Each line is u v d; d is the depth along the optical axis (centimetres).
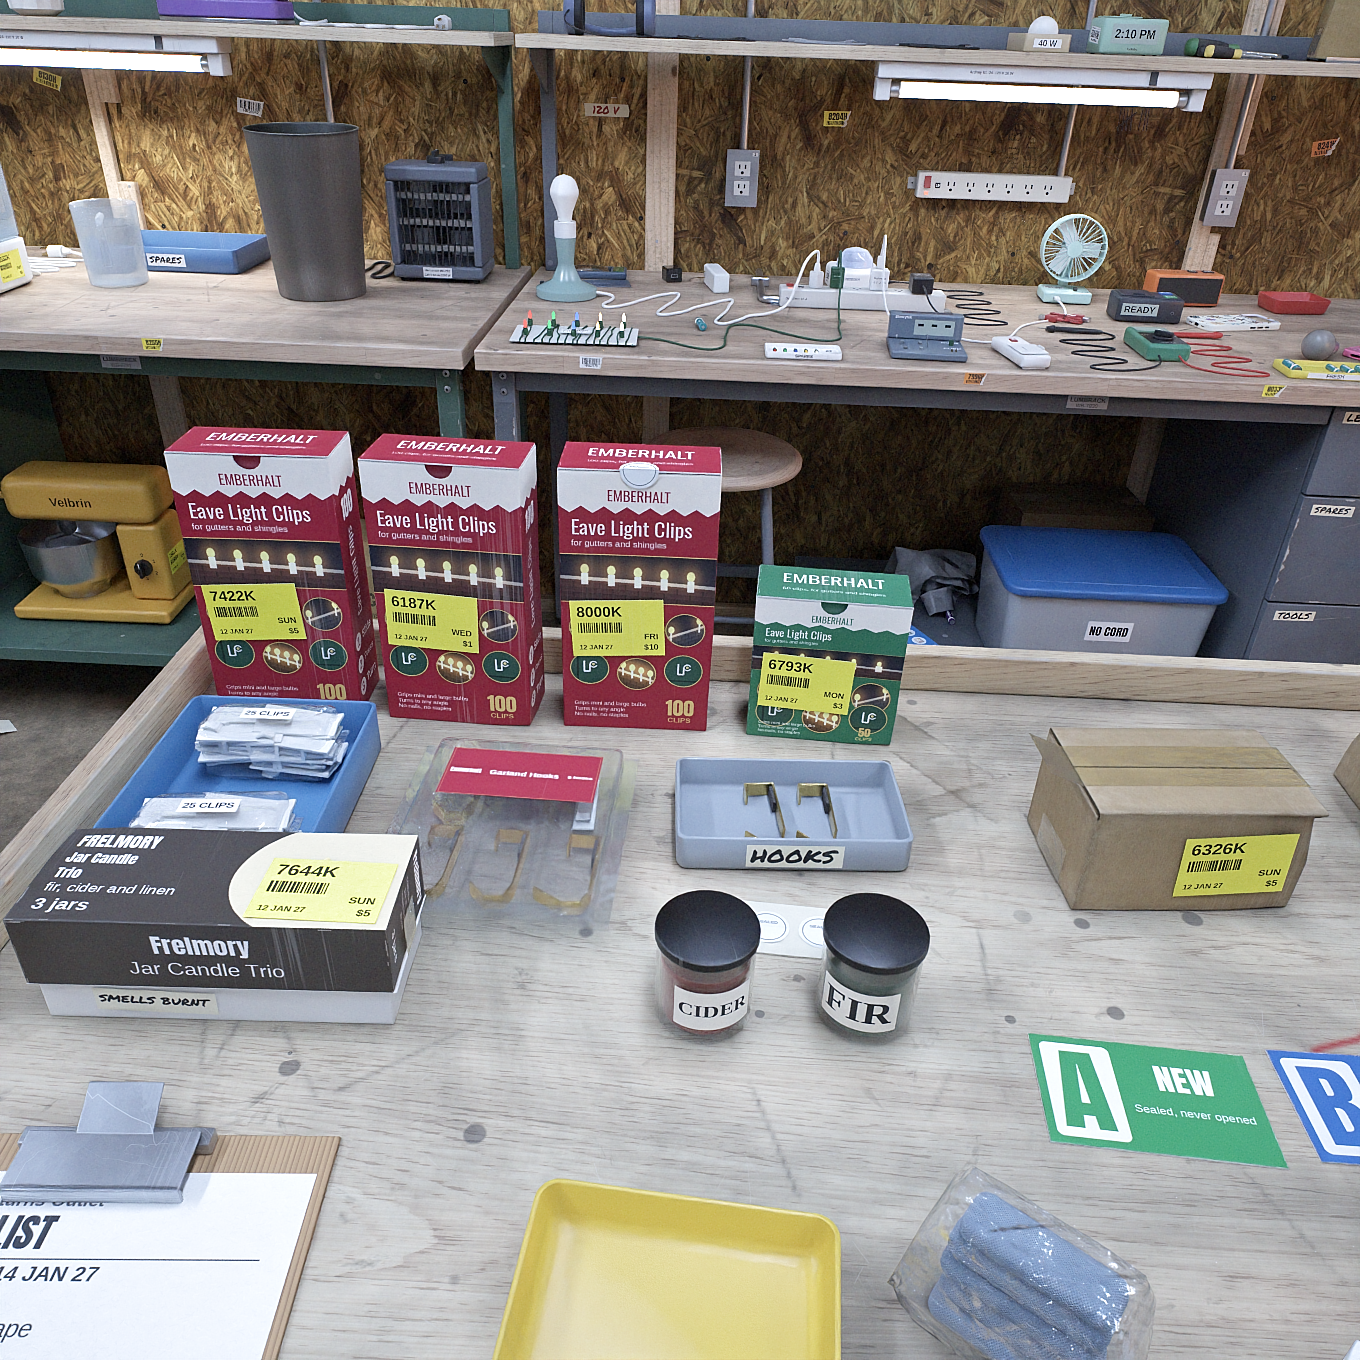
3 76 236.4
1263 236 242.6
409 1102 61.0
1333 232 241.6
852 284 229.9
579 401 268.1
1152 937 74.0
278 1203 55.2
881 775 86.2
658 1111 61.0
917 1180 57.8
